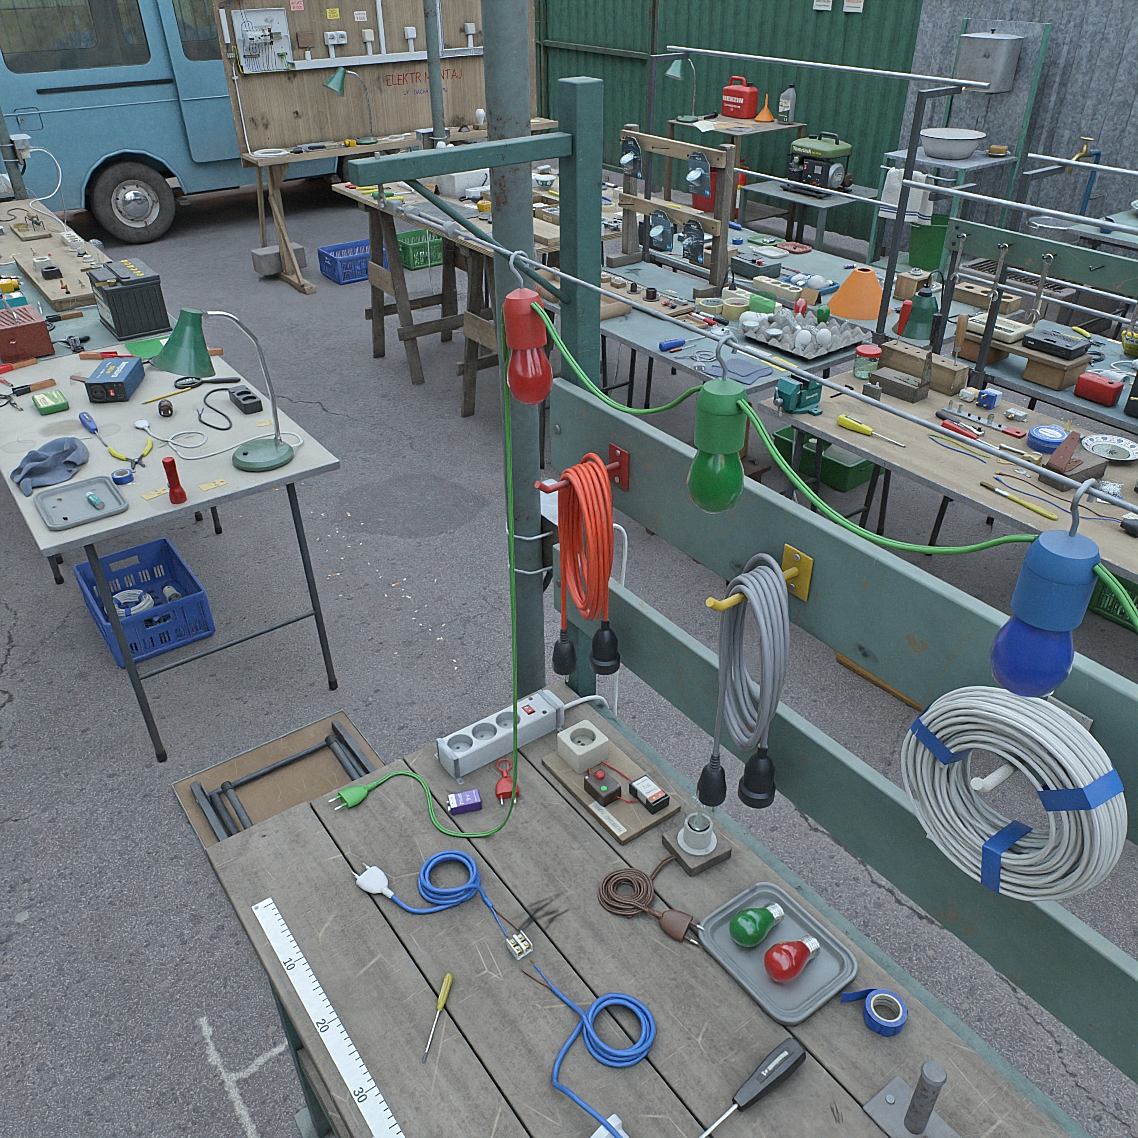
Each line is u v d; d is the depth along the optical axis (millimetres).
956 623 892
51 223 4408
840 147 5781
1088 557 511
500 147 1090
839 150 5773
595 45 8121
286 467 2387
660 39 7403
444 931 1231
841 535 980
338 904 1266
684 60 7291
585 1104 1002
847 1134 1021
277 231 5927
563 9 8270
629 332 3138
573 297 1247
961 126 5529
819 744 1114
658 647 1326
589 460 1309
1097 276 2368
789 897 1255
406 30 5768
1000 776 784
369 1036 1115
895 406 2664
